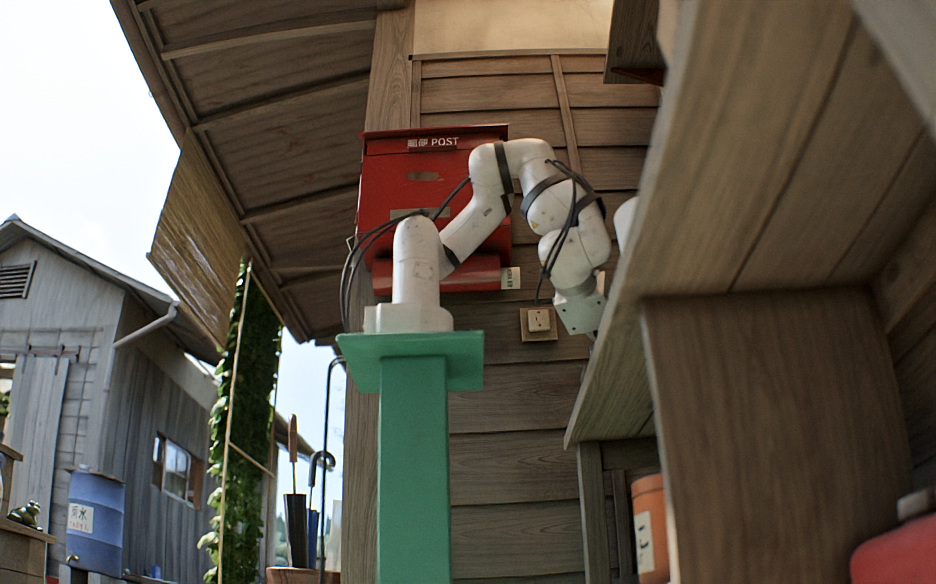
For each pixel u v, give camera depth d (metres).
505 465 1.366
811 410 0.645
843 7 0.360
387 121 1.885
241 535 3.277
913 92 0.188
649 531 0.824
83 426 4.491
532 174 1.144
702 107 0.466
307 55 2.647
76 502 3.655
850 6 0.358
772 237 0.627
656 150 0.528
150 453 5.341
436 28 2.115
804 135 0.488
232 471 3.234
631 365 0.910
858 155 0.505
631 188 1.728
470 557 1.264
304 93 2.771
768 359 0.681
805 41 0.396
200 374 6.734
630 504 1.306
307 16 2.272
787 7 0.371
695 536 0.587
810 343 0.687
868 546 0.482
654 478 0.852
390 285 1.500
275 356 4.051
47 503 4.049
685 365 0.685
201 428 6.587
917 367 0.687
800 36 0.393
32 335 4.951
